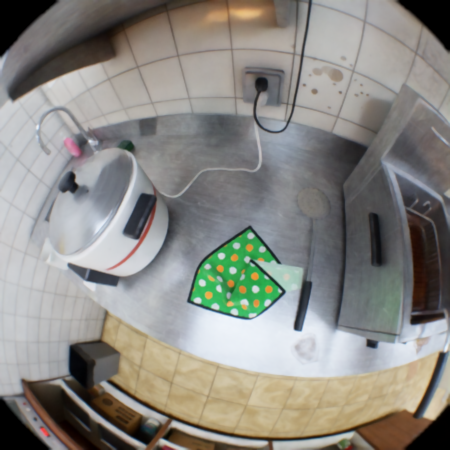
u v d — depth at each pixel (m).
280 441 0.517
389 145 0.185
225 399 0.826
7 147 0.217
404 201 0.242
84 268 0.241
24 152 0.335
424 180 0.183
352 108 0.289
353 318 0.225
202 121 0.489
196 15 0.162
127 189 0.232
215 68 0.309
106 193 0.213
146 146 0.561
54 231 0.199
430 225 0.204
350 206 0.342
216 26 0.192
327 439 0.411
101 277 0.274
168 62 0.297
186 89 0.384
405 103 0.111
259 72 0.278
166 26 0.187
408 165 0.187
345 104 0.289
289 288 0.321
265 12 0.139
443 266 0.142
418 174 0.184
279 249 0.364
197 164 0.486
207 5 0.134
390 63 0.115
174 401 0.820
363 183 0.287
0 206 0.257
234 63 0.288
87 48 0.149
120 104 0.445
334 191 0.411
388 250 0.183
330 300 0.305
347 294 0.275
